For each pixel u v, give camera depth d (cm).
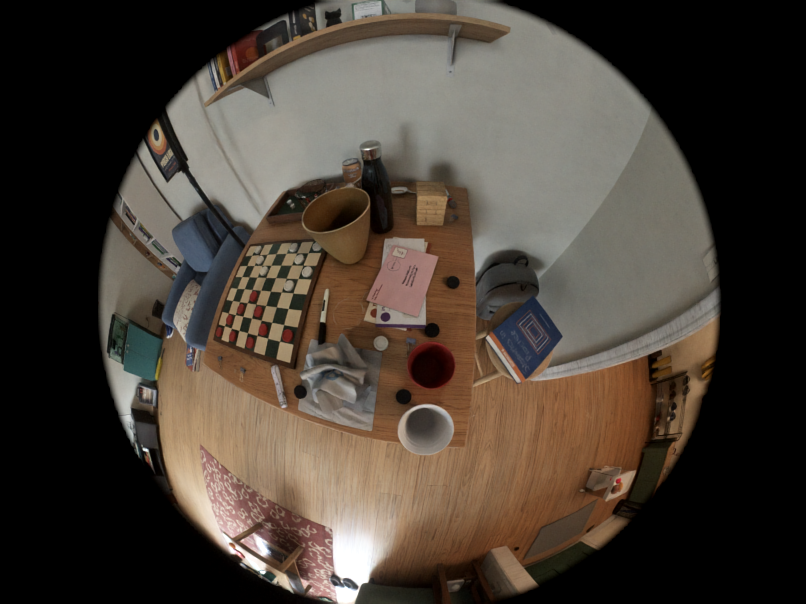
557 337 61.1
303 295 43.4
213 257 75.2
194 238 58.3
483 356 108.3
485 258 102.2
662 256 19.9
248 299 43.3
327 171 62.3
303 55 14.9
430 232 51.8
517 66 17.1
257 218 85.9
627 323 37.2
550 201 58.5
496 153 48.3
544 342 60.7
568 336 73.5
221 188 59.6
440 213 48.6
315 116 39.3
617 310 43.1
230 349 38.0
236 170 52.5
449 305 42.9
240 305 41.8
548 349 59.5
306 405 33.8
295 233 53.7
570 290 75.5
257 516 47.0
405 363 38.0
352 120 42.7
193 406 81.2
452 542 52.6
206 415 81.2
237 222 87.3
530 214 68.1
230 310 41.9
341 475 78.4
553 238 75.9
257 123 34.9
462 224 53.2
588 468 62.7
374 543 53.0
